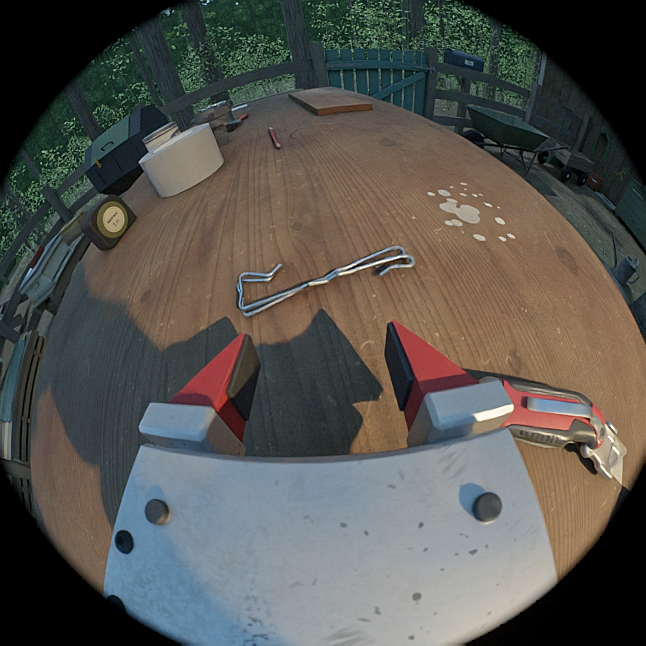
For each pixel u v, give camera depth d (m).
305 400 0.120
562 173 1.483
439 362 0.069
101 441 0.115
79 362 0.155
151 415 0.056
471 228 0.167
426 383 0.063
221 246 0.192
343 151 0.267
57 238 1.026
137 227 0.259
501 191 0.196
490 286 0.138
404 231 0.172
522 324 0.121
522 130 1.106
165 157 0.227
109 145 0.829
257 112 0.569
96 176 0.938
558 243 0.151
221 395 0.067
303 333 0.139
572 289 0.125
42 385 0.149
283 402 0.120
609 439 0.058
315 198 0.209
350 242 0.172
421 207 0.186
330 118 0.382
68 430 0.119
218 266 0.179
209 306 0.160
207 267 0.181
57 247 1.049
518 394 0.086
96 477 0.099
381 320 0.137
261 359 0.134
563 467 0.072
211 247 0.194
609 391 0.080
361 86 1.372
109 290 0.198
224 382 0.071
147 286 0.185
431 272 0.149
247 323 0.148
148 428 0.052
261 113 0.541
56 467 0.099
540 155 1.688
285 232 0.188
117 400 0.131
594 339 0.102
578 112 1.061
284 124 0.397
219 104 0.467
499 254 0.151
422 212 0.182
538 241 0.154
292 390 0.123
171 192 0.279
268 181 0.243
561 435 0.068
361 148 0.268
